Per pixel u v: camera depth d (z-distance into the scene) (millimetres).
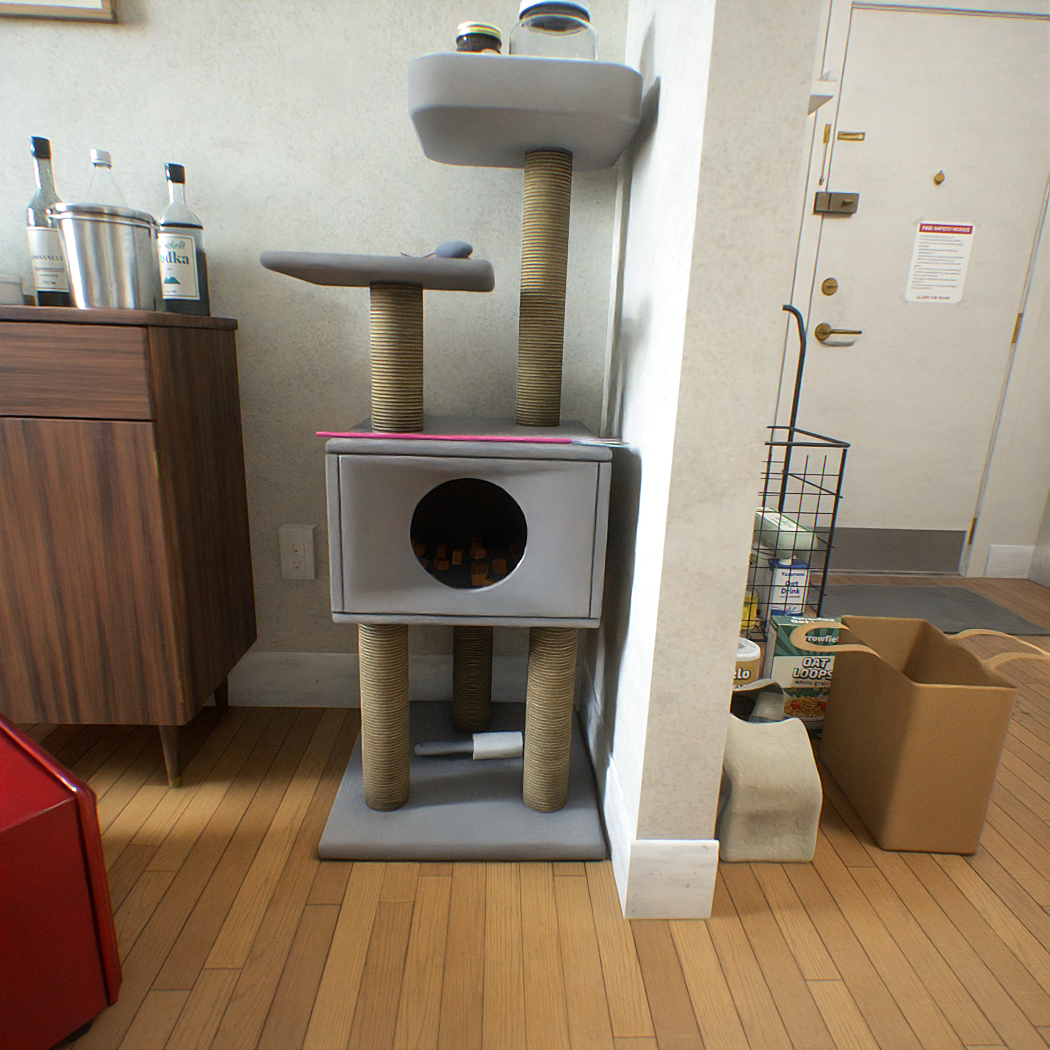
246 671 1617
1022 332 2570
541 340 1252
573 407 1488
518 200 1373
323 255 946
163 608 1167
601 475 1051
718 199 804
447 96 985
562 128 1062
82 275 1097
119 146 1321
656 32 1043
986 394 2642
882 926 1077
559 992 946
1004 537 2803
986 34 2311
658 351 976
